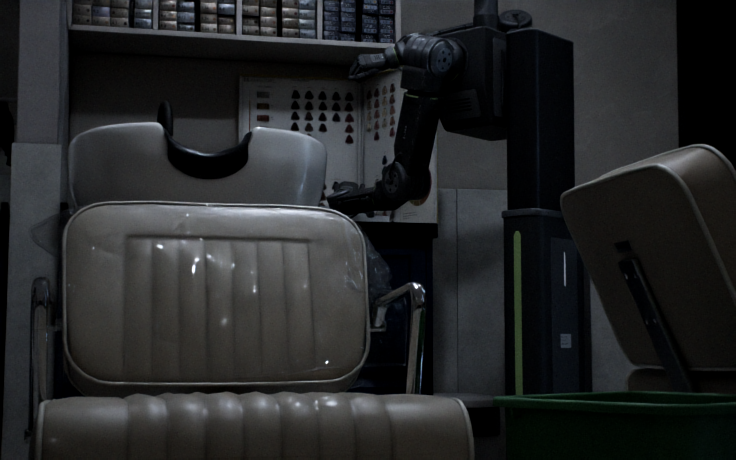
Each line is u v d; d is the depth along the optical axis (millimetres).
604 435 1473
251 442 1434
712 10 6776
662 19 4178
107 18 3531
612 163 4091
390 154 3725
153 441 1410
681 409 1404
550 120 2856
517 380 2761
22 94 3120
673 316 1986
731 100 6544
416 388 1837
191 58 3816
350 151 3853
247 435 1439
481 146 4000
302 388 2001
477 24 3011
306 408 1471
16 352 3049
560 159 2880
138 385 1928
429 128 2893
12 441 3028
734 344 1860
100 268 1995
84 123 3728
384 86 3767
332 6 3675
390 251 3253
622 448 1456
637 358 2208
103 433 1406
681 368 2017
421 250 3271
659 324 2021
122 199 2314
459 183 3972
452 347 3905
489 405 3606
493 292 3952
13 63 3711
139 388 1942
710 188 1831
